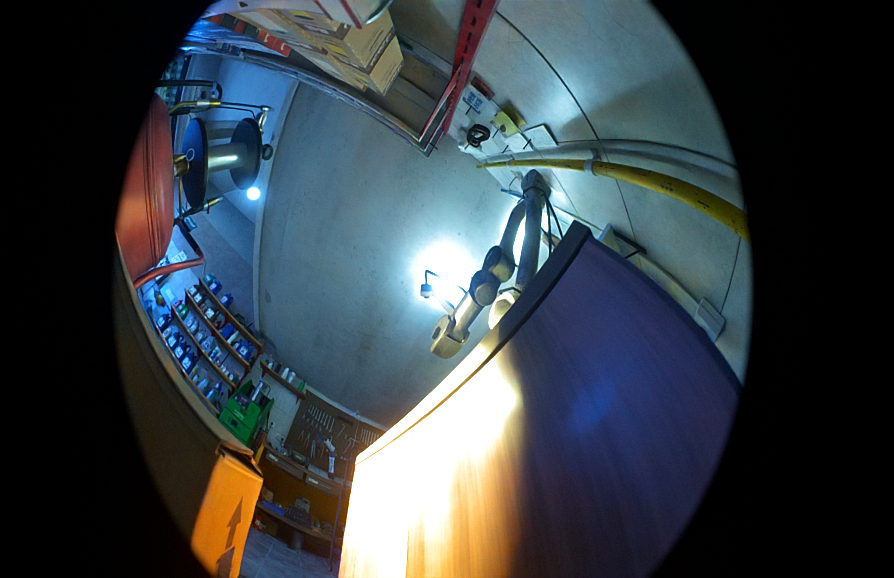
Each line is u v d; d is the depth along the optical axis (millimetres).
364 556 142
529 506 68
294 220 1407
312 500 1407
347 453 2185
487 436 128
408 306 1809
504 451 107
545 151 428
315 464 1767
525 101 308
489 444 122
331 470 1757
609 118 150
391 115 443
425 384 2349
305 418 2104
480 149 880
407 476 185
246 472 65
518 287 343
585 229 119
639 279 66
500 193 1346
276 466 1259
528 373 125
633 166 152
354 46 135
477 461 122
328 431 2225
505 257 451
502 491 89
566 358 101
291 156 1257
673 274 177
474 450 131
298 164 1302
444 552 85
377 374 2280
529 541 53
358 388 2450
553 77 184
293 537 790
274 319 2119
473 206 1401
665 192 101
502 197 1359
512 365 143
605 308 86
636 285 68
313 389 2519
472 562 65
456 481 126
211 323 1477
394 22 265
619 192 251
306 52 178
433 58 377
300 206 1356
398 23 265
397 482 195
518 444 101
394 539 132
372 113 659
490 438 124
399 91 419
